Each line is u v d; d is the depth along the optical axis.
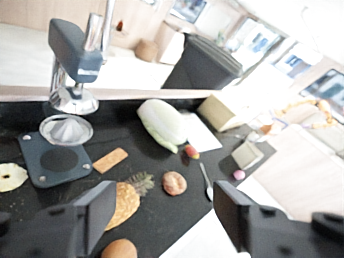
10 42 2.166
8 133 0.516
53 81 0.393
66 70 0.298
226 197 0.083
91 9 2.794
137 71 3.221
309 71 3.983
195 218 0.596
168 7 3.463
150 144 0.755
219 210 0.094
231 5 4.298
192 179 0.720
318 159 1.936
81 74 0.290
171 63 4.151
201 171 0.779
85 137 0.438
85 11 2.773
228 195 0.080
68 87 0.338
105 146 0.640
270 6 2.598
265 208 0.062
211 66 1.658
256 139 1.158
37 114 0.570
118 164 0.611
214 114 1.116
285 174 2.182
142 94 0.783
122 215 0.418
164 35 3.683
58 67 0.368
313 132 3.960
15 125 0.543
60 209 0.060
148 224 0.512
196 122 1.068
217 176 0.804
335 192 1.886
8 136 0.510
